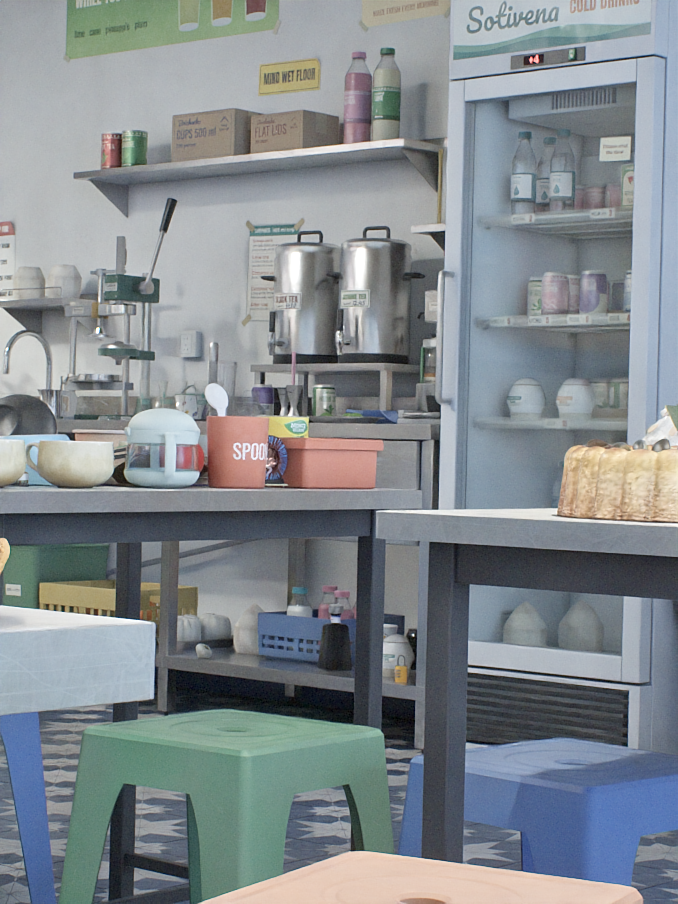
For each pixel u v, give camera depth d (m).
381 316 5.812
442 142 5.964
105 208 6.917
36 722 3.053
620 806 2.165
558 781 2.170
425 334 6.003
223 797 2.347
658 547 1.717
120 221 6.867
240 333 6.496
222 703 6.275
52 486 2.585
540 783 2.182
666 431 2.102
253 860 2.329
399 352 5.840
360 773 2.496
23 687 0.635
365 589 2.888
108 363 6.899
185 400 6.123
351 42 6.203
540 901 1.590
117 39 6.884
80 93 7.005
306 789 2.412
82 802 2.483
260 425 2.703
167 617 5.827
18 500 2.342
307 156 6.056
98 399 6.892
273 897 1.580
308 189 6.312
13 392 7.221
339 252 6.031
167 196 6.720
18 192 7.214
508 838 4.204
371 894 1.604
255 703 6.295
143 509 2.492
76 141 7.016
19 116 7.214
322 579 6.258
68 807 4.436
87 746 2.486
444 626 1.910
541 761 2.313
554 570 1.835
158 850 3.993
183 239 6.669
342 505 2.774
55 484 2.498
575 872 2.134
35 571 6.285
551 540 1.789
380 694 2.900
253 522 2.699
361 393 6.163
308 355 5.985
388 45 6.107
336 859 1.727
